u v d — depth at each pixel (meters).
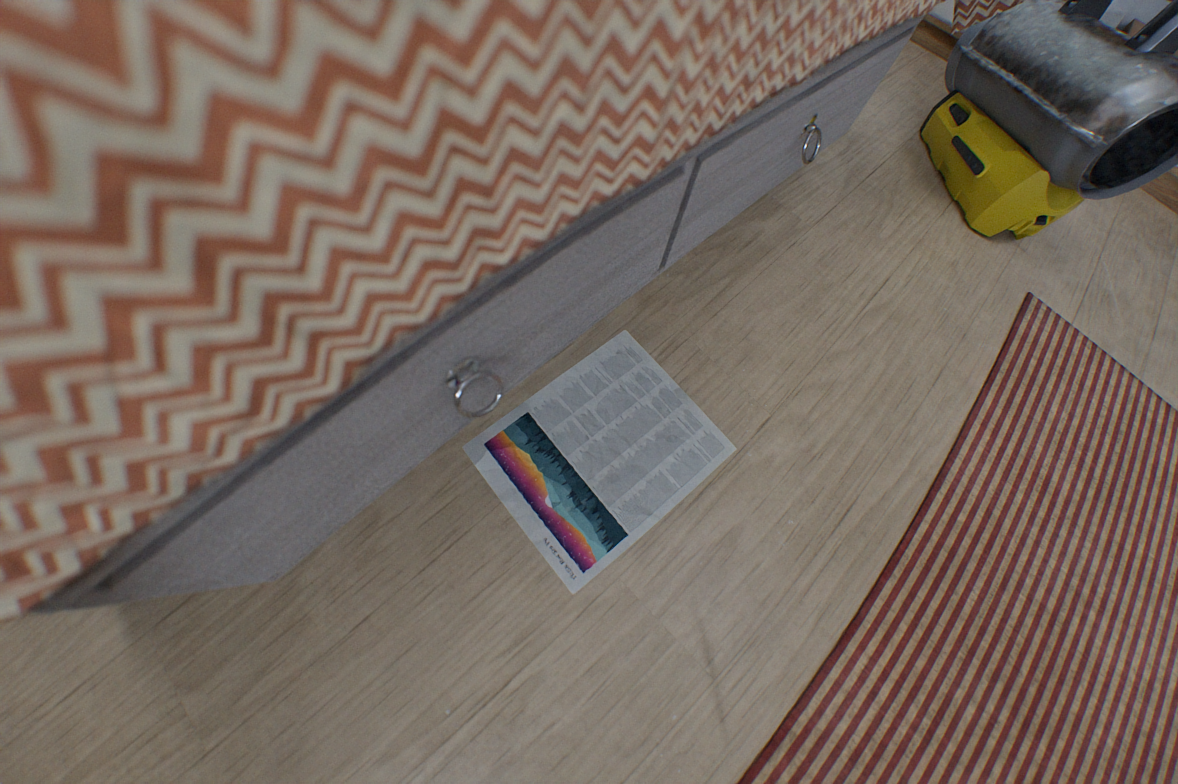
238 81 0.100
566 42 0.166
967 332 0.706
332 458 0.338
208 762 0.414
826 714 0.465
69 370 0.113
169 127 0.096
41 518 0.145
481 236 0.231
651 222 0.451
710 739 0.456
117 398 0.133
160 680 0.442
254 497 0.293
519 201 0.232
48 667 0.434
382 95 0.130
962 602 0.520
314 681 0.458
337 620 0.486
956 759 0.445
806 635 0.505
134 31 0.079
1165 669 0.487
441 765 0.433
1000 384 0.661
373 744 0.436
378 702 0.454
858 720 0.462
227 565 0.332
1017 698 0.473
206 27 0.088
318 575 0.505
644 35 0.194
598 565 0.530
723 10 0.218
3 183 0.077
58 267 0.095
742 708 0.471
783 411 0.626
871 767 0.442
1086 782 0.433
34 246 0.089
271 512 0.326
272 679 0.454
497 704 0.462
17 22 0.067
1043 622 0.511
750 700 0.474
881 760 0.445
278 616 0.482
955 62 0.784
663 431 0.604
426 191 0.177
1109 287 0.784
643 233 0.458
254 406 0.188
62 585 0.176
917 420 0.632
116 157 0.091
